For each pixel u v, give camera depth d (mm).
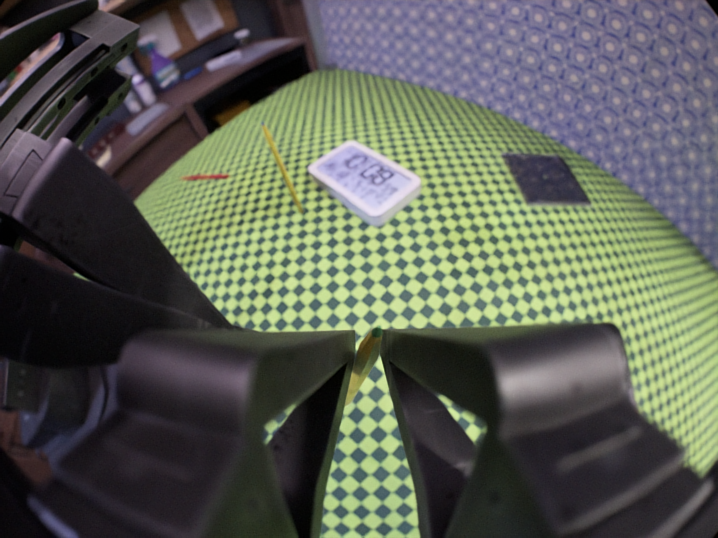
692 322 212
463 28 375
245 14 837
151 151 656
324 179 400
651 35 128
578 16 205
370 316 316
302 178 446
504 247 333
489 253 332
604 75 251
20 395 147
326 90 614
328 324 319
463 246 342
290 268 363
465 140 445
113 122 678
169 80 755
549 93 364
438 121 483
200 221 440
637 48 166
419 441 52
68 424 201
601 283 284
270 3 798
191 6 636
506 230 345
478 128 461
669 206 288
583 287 287
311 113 558
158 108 662
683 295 237
